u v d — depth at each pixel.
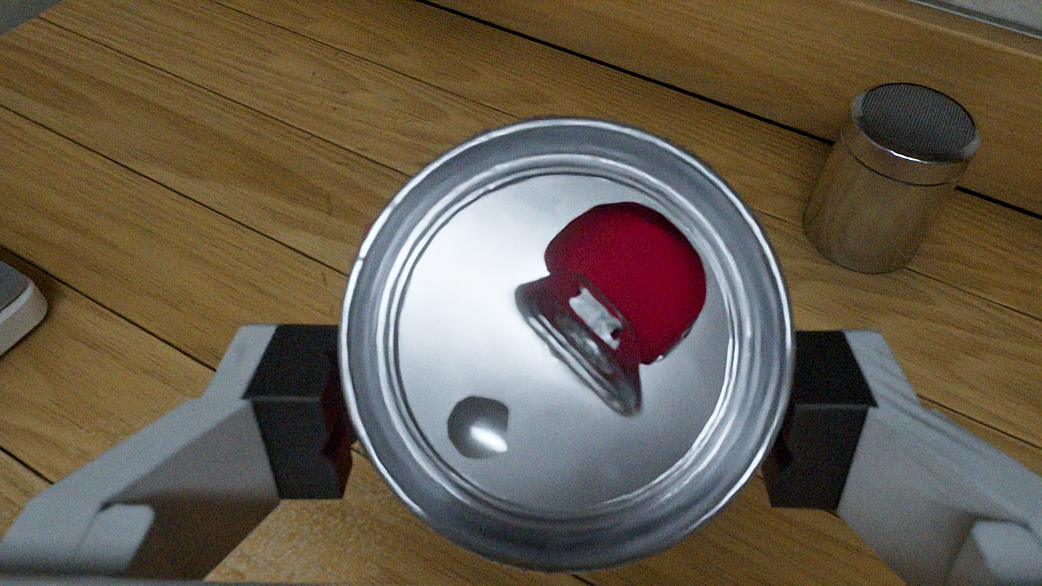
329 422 0.097
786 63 0.514
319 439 0.097
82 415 0.394
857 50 0.484
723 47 0.530
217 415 0.091
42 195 0.490
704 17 0.522
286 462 0.099
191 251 0.464
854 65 0.492
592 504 0.092
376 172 0.510
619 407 0.073
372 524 0.362
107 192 0.493
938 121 0.409
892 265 0.458
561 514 0.092
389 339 0.092
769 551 0.358
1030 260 0.474
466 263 0.093
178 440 0.087
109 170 0.506
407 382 0.092
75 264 0.456
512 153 0.093
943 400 0.410
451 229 0.093
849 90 0.505
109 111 0.543
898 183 0.410
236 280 0.451
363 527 0.361
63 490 0.080
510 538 0.091
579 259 0.102
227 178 0.503
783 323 0.089
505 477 0.092
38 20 0.611
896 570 0.093
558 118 0.088
